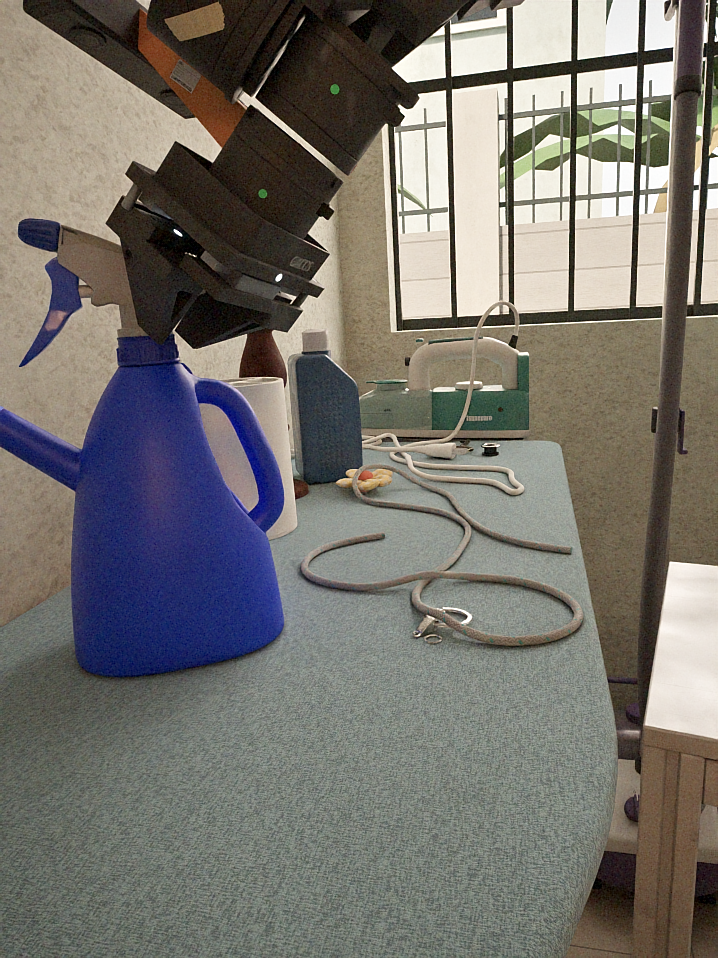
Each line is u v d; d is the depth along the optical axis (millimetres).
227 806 274
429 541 572
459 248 3696
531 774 282
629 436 1416
